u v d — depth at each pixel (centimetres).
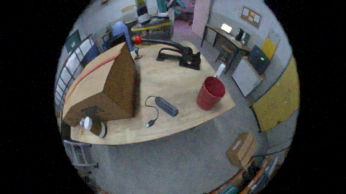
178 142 90.9
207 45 224.7
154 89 32.6
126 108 21.8
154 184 57.8
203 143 90.1
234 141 87.7
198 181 62.0
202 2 140.9
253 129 92.9
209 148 86.2
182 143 90.4
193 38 247.2
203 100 24.8
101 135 18.3
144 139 22.8
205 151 84.5
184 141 91.7
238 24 97.1
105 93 12.2
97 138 18.8
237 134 92.8
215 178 61.4
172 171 70.8
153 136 23.6
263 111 77.1
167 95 31.4
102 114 18.4
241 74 119.0
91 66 16.6
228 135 93.5
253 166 44.2
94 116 17.9
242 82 121.3
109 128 22.6
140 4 35.7
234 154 61.8
